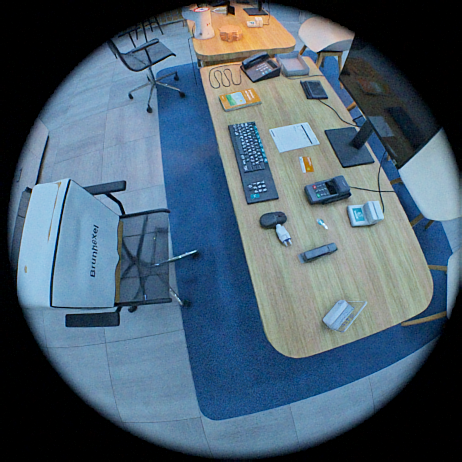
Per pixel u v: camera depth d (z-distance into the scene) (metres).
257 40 1.257
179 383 1.231
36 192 0.630
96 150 1.868
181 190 1.699
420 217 1.236
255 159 0.881
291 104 1.023
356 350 1.280
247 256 0.761
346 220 0.805
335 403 1.169
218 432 1.124
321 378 1.230
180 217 1.618
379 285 0.717
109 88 2.200
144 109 2.037
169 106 2.040
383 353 1.263
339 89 2.127
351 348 1.286
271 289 0.721
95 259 0.773
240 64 1.146
